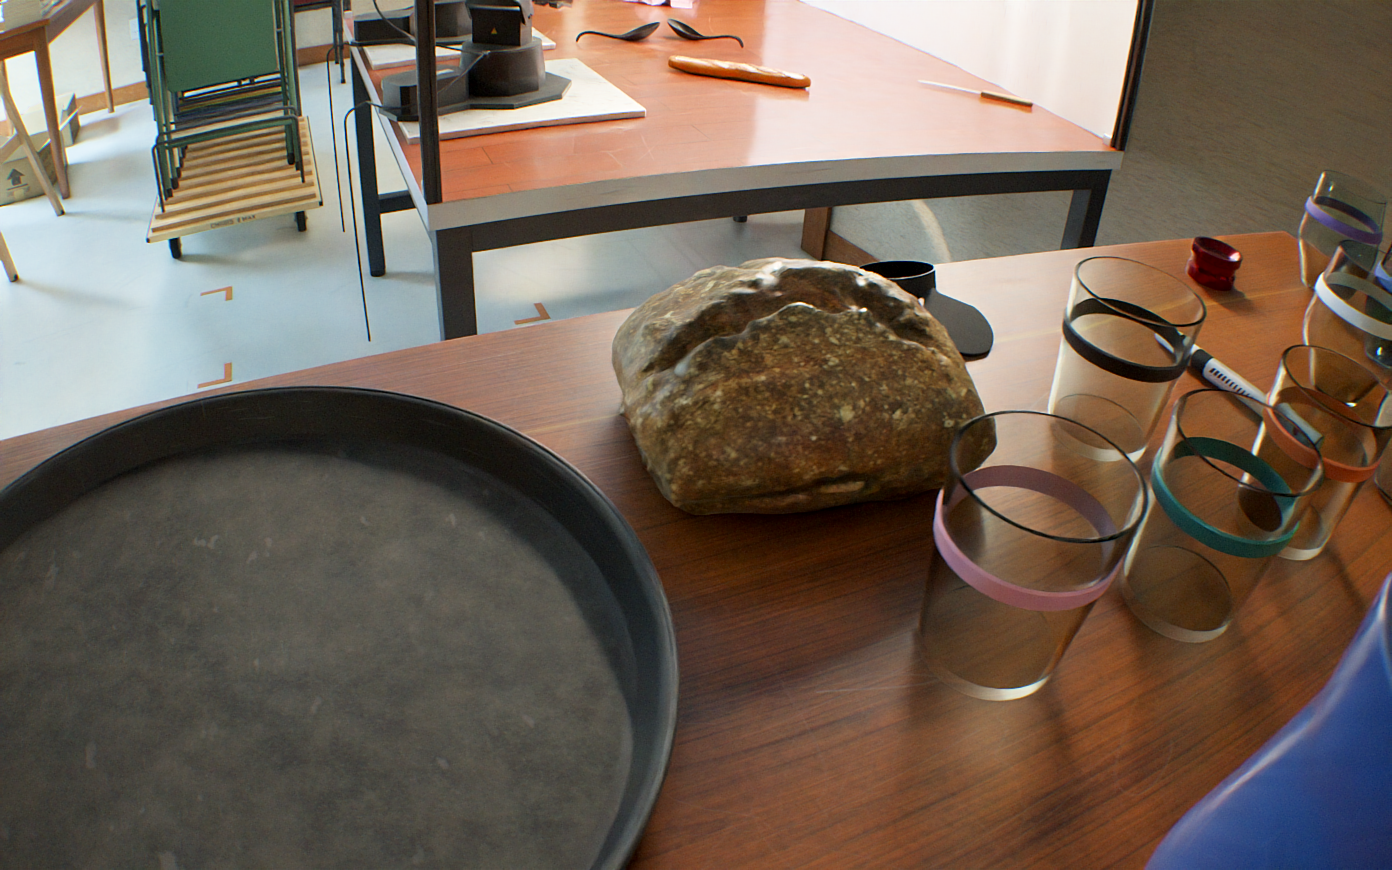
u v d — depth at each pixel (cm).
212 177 271.1
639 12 199.8
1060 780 31.8
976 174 134.9
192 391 197.5
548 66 152.2
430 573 38.5
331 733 31.7
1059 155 137.5
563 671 34.9
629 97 137.6
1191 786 31.2
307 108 369.6
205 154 286.7
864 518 43.2
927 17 181.2
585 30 182.3
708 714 34.1
